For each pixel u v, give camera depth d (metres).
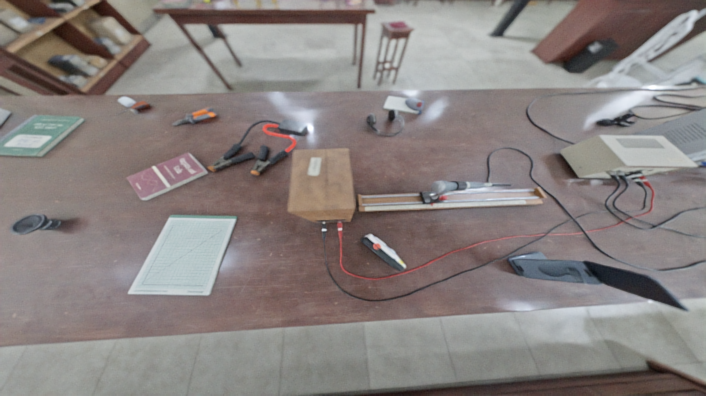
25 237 0.406
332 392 0.888
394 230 0.429
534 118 0.639
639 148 0.445
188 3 1.335
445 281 0.377
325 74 2.282
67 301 0.348
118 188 0.472
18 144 0.524
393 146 0.562
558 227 0.440
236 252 0.398
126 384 0.889
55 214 0.434
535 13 3.446
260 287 0.366
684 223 0.451
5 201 0.449
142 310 0.343
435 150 0.556
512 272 0.388
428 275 0.382
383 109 0.649
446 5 3.577
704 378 0.936
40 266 0.378
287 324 0.337
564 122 0.631
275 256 0.396
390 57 2.522
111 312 0.341
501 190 0.464
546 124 0.624
